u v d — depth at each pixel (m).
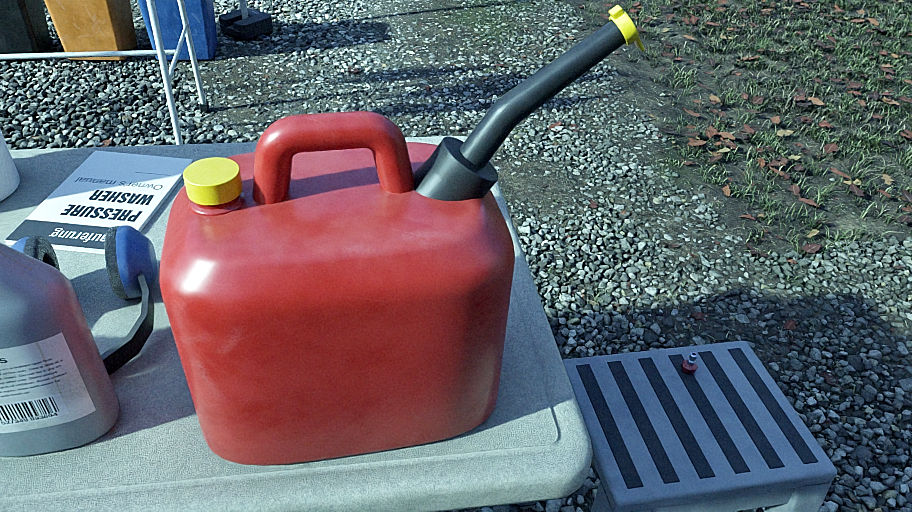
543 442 0.615
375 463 0.592
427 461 0.597
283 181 0.505
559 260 2.028
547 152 2.521
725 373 1.124
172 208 0.543
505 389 0.662
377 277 0.482
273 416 0.539
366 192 0.528
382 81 2.933
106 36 2.898
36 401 0.544
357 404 0.549
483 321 0.532
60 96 2.696
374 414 0.561
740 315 1.866
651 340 1.779
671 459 0.989
